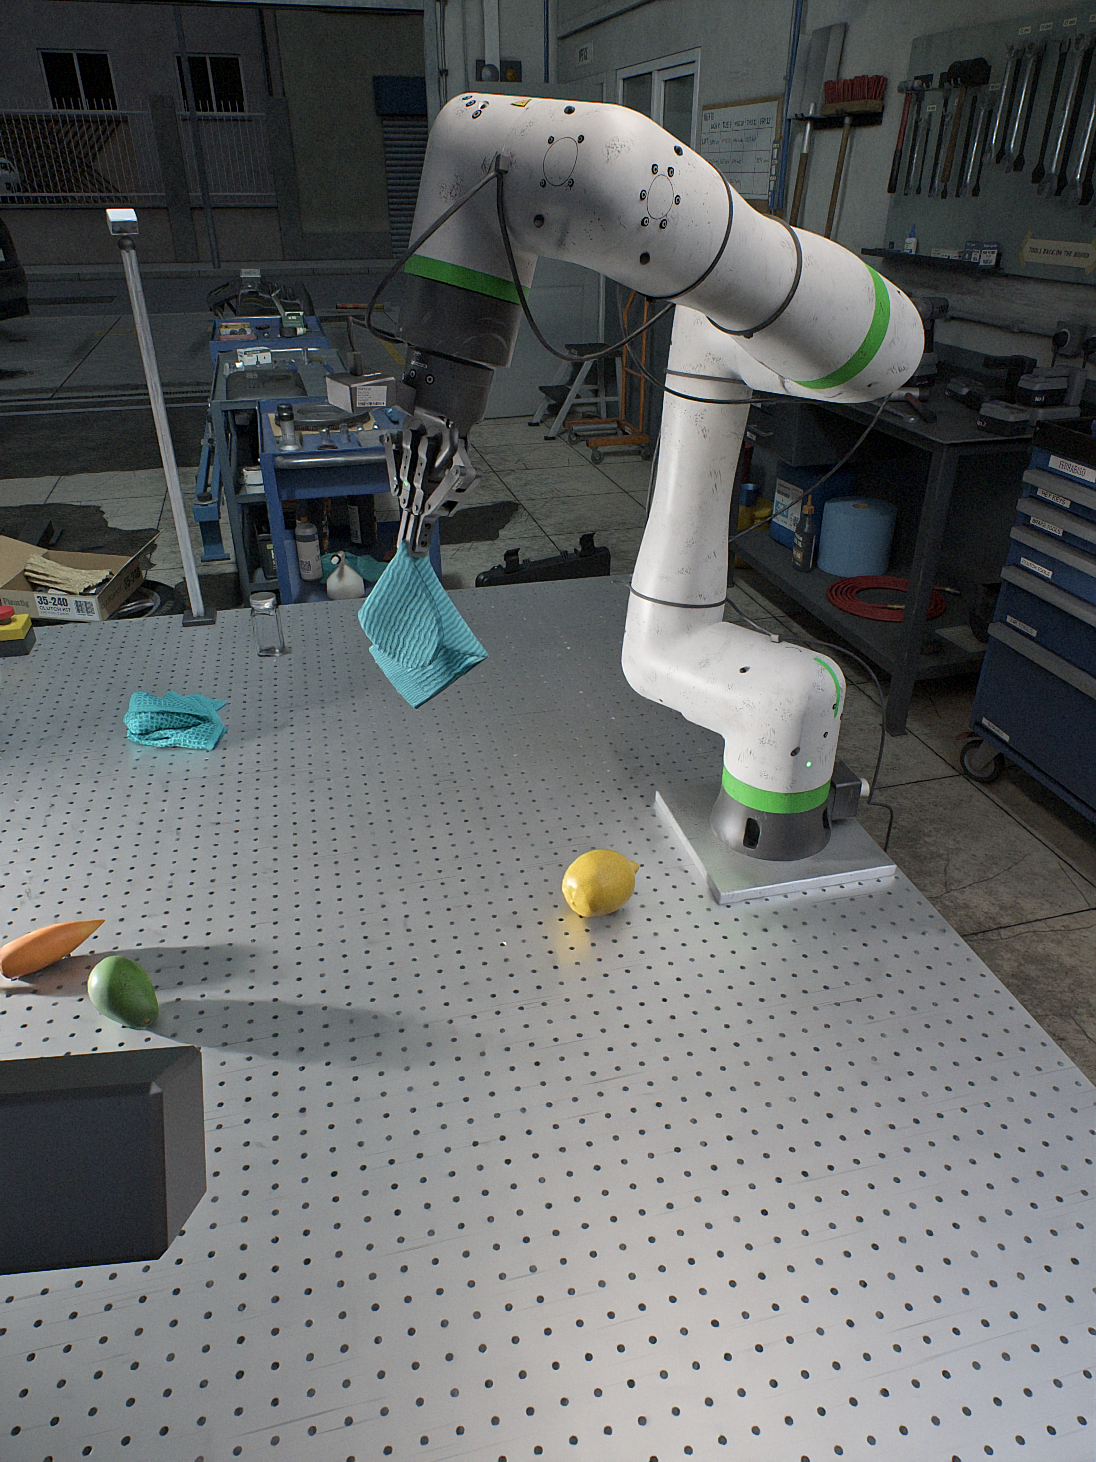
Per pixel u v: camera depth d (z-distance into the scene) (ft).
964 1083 3.114
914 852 8.240
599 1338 2.430
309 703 5.336
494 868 4.073
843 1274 2.573
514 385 22.553
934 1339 2.430
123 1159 0.513
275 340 13.993
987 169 9.984
